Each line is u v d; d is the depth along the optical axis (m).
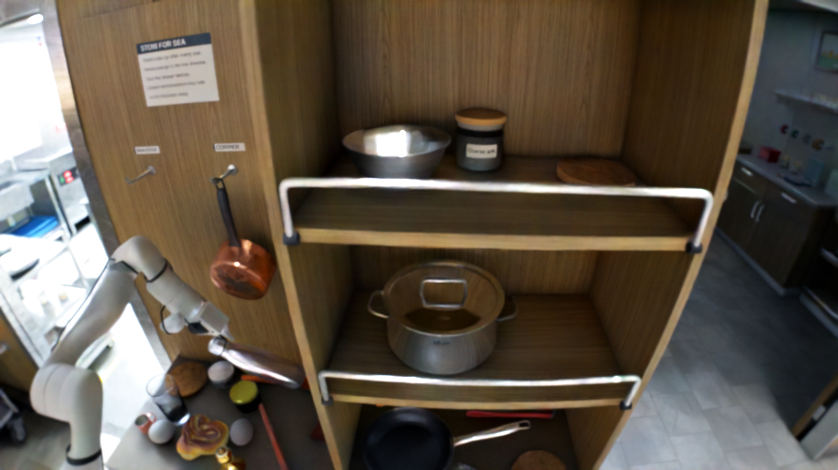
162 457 0.857
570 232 0.517
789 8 2.789
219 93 0.787
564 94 0.741
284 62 0.506
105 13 0.726
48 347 1.520
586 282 0.935
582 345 0.789
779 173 2.862
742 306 2.632
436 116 0.783
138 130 0.836
